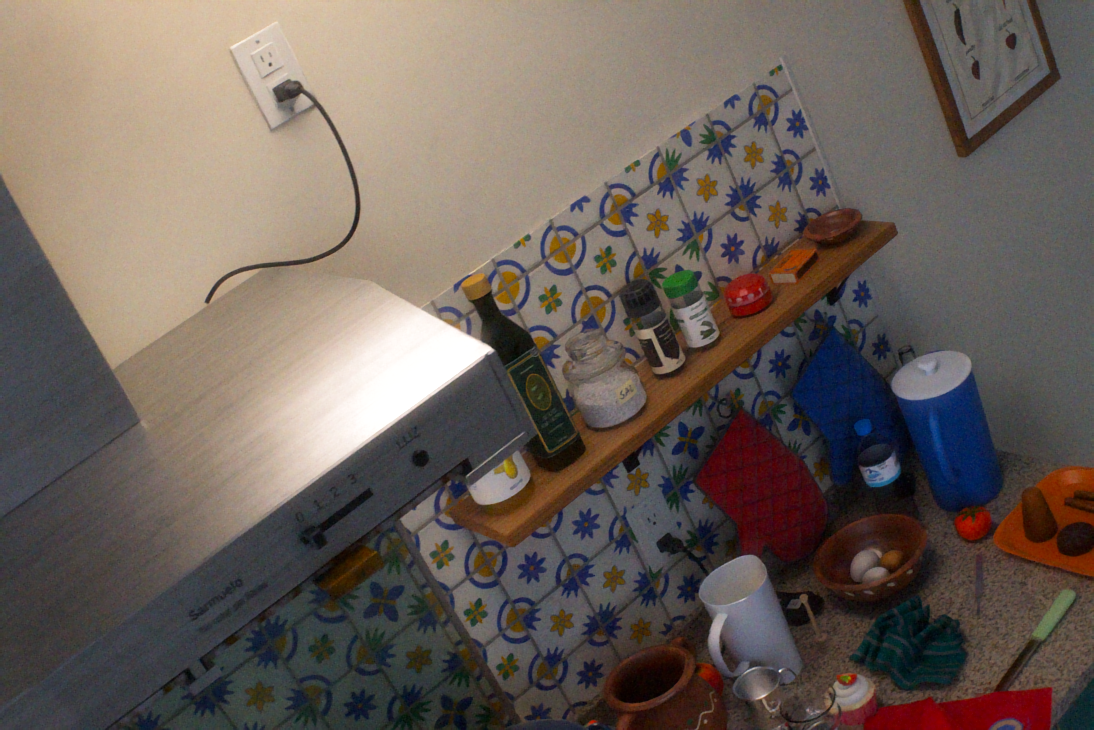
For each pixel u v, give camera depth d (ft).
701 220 6.752
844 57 7.199
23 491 4.321
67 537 4.076
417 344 4.439
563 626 6.571
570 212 6.321
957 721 5.723
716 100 6.739
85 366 4.402
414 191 5.882
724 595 6.553
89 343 4.401
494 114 6.054
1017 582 6.352
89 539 4.046
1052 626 5.934
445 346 4.398
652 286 6.244
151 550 3.947
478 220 6.073
